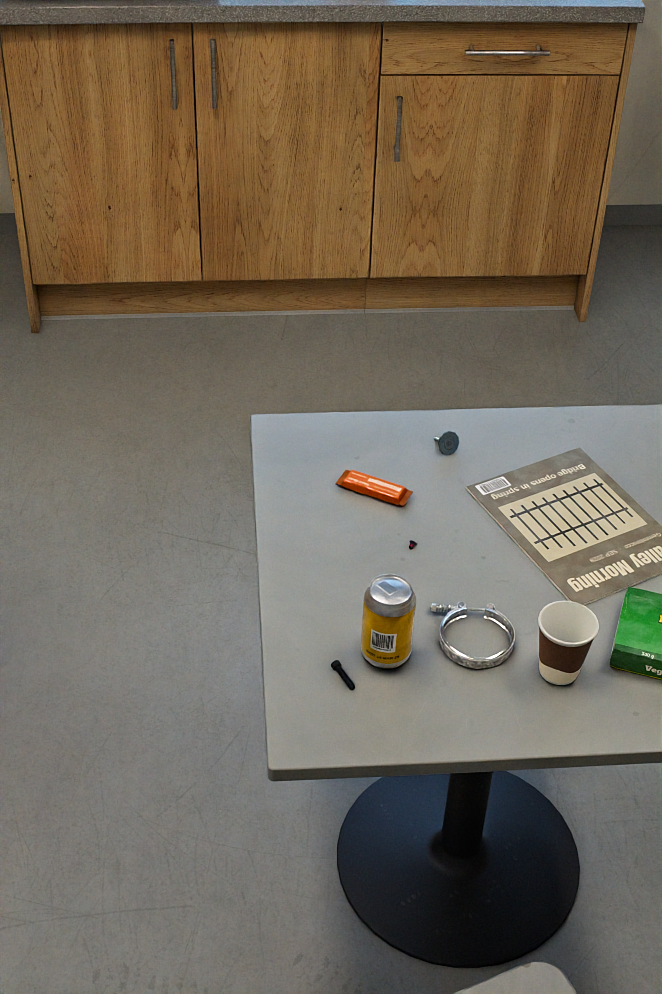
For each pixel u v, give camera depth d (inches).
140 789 98.35
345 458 81.61
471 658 68.88
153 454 126.97
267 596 72.73
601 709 67.45
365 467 81.03
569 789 99.40
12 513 120.28
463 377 137.50
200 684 106.03
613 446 83.21
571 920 91.18
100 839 95.01
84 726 102.55
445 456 82.02
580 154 132.30
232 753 101.06
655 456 82.60
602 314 146.97
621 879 93.70
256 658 108.24
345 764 64.48
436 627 71.37
